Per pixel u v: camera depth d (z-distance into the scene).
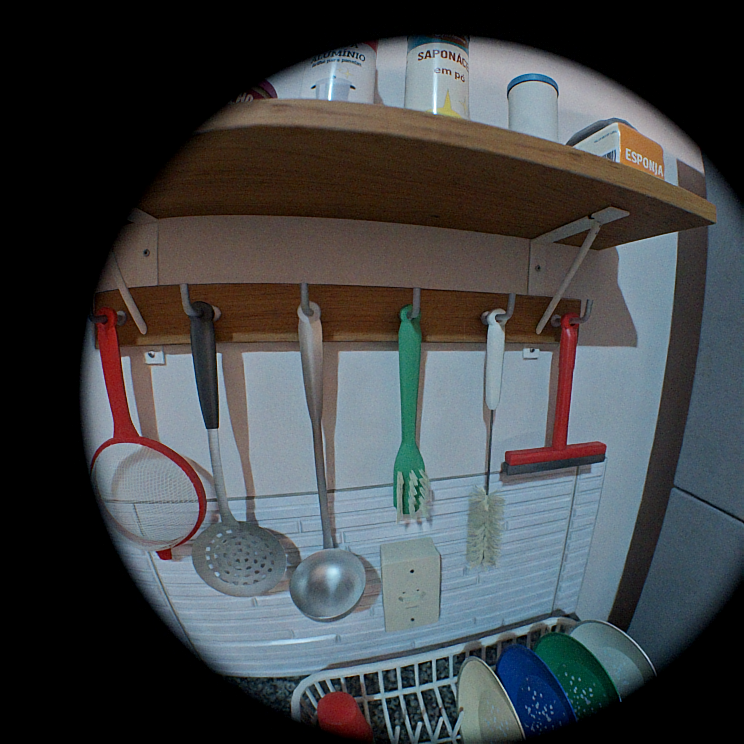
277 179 0.216
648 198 0.227
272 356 0.327
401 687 0.394
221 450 0.331
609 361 0.453
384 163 0.200
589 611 0.575
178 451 0.317
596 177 0.207
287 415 0.344
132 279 0.270
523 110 0.245
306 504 0.365
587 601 0.565
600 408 0.466
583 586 0.549
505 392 0.415
